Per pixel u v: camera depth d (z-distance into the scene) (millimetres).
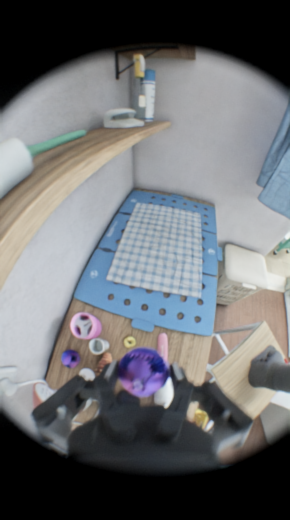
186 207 701
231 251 916
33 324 263
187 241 578
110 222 641
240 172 550
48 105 126
